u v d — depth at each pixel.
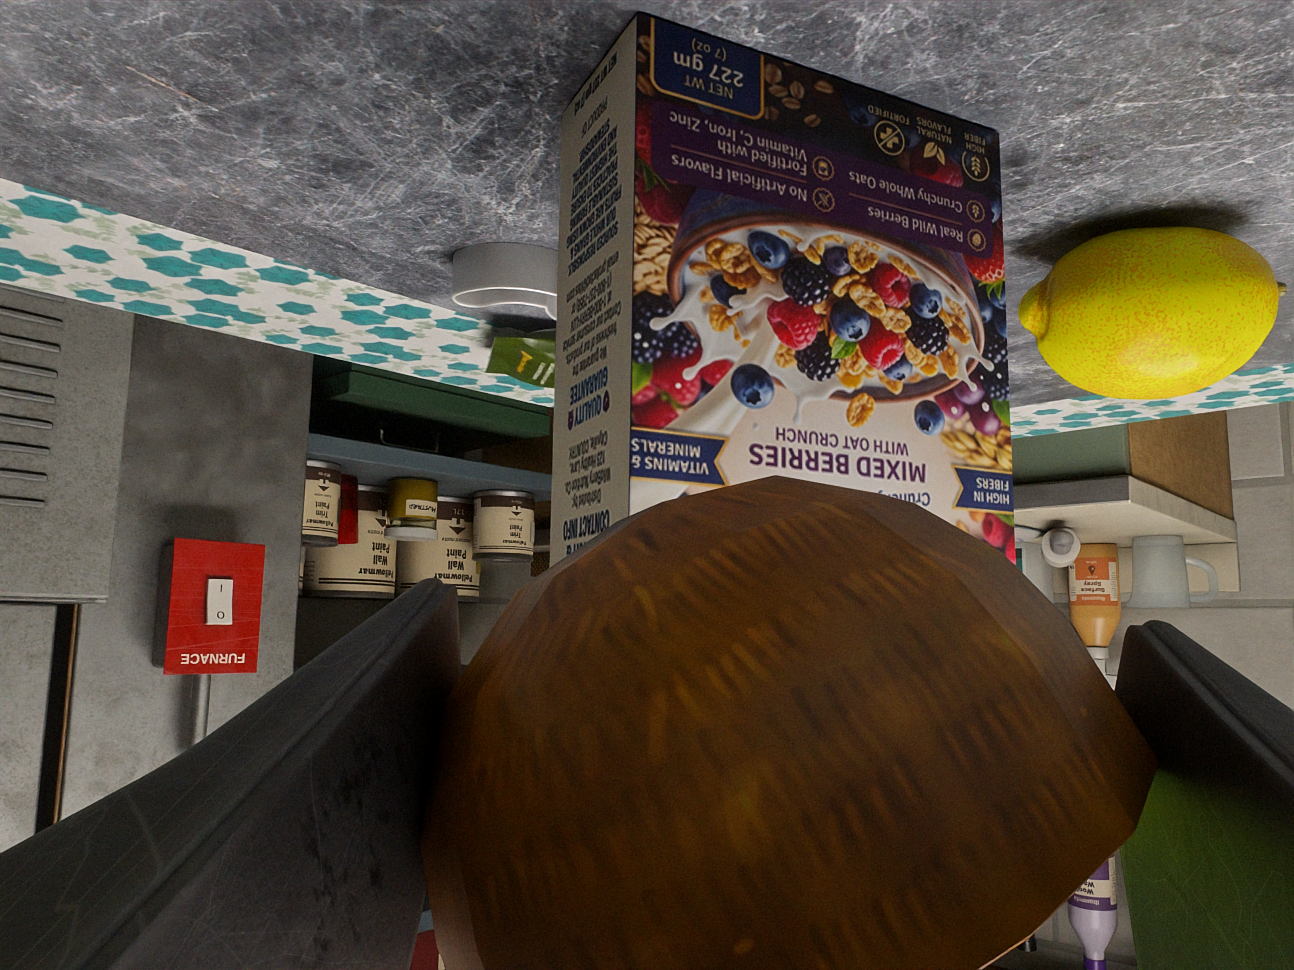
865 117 0.298
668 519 0.068
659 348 0.255
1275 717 0.057
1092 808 0.056
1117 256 0.377
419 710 0.069
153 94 0.311
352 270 0.463
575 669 0.059
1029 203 0.380
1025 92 0.302
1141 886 0.067
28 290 0.779
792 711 0.053
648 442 0.250
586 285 0.285
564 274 0.304
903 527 0.065
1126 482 1.109
